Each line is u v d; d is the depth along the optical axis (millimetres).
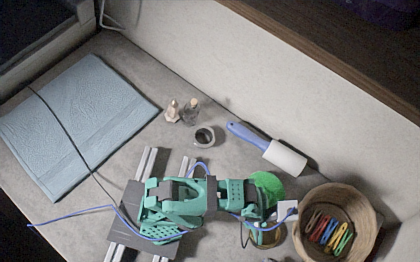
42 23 1041
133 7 1010
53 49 1050
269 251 659
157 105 948
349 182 724
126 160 838
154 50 1049
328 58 363
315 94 686
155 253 647
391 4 359
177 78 1009
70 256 671
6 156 840
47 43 1020
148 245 660
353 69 344
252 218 537
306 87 696
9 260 1319
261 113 844
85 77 1004
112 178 805
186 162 801
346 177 724
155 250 652
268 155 795
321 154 754
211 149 853
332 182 761
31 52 997
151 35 1019
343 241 627
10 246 1367
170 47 982
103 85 984
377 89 330
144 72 1026
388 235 660
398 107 318
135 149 859
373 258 642
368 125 614
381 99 331
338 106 653
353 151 674
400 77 330
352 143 667
